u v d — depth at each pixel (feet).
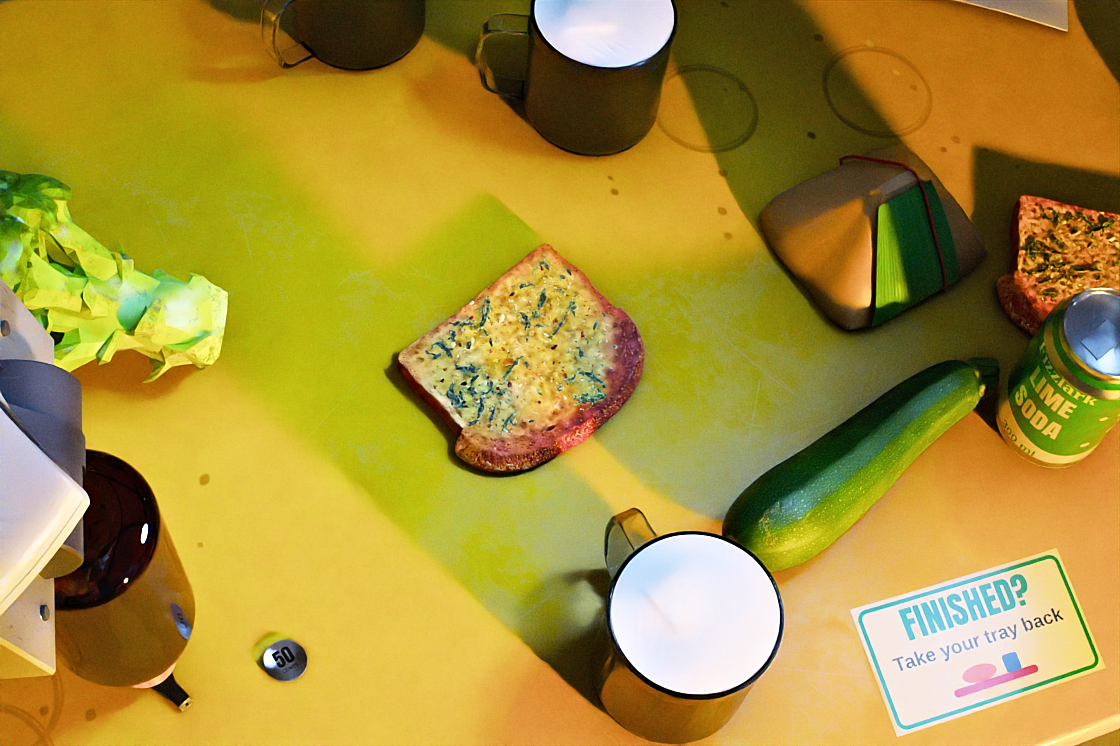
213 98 3.330
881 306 3.136
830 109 3.428
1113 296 2.830
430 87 3.379
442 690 2.792
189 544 2.880
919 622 2.907
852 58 3.498
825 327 3.180
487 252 3.203
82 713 2.720
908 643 2.887
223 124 3.301
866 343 3.170
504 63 3.421
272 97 3.341
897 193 3.100
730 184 3.319
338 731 2.744
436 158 3.297
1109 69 3.549
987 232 3.313
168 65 3.362
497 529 2.938
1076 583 2.963
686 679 2.514
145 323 2.819
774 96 3.432
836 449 2.894
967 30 3.564
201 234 3.177
